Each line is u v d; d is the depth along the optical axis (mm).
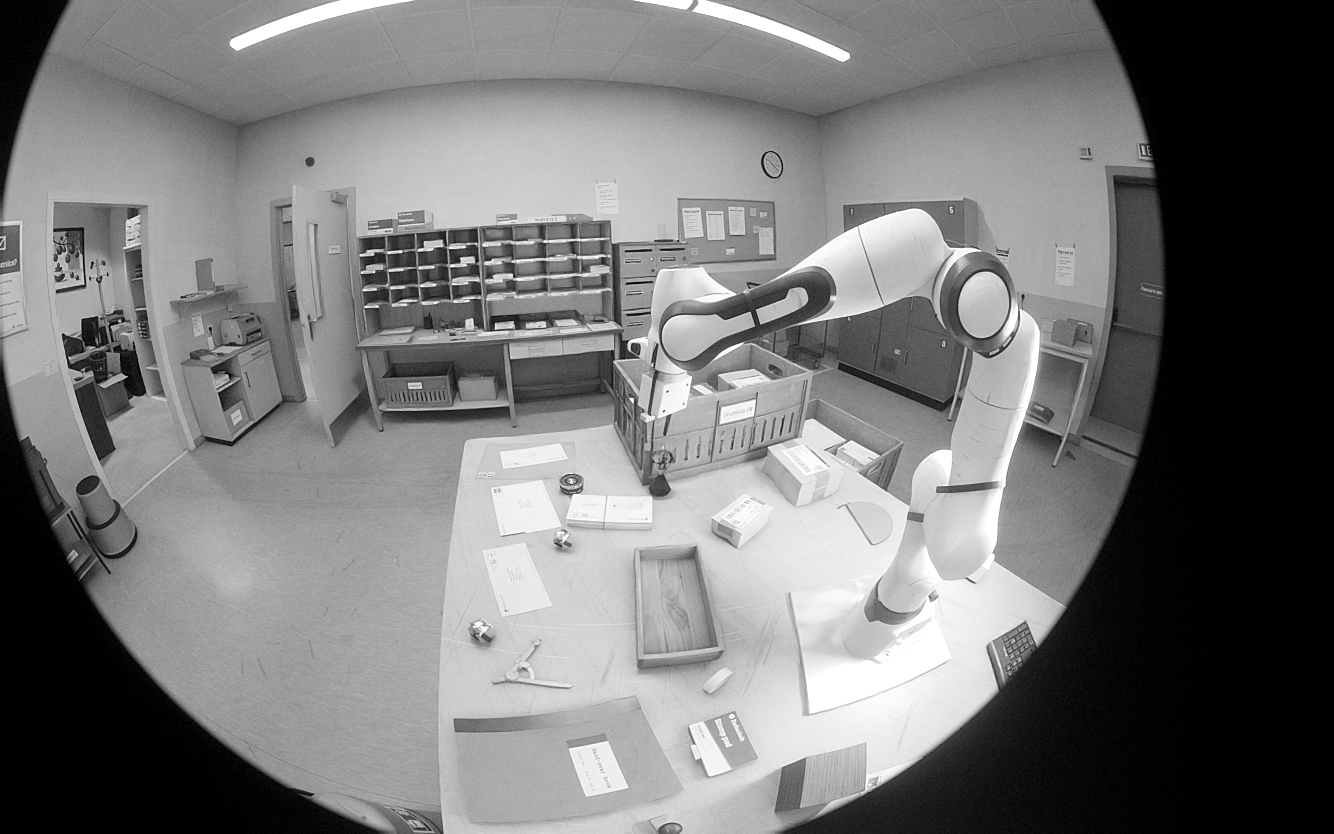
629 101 3357
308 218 2259
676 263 3189
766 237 3795
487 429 2841
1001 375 206
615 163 3401
